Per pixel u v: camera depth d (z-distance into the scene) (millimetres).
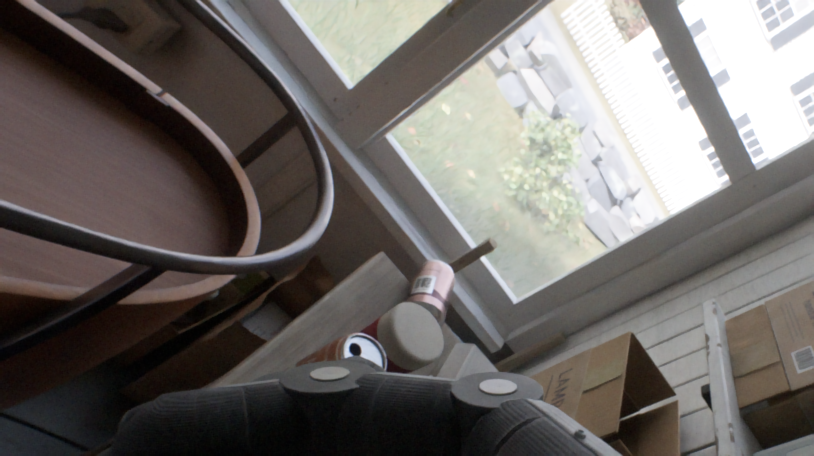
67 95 755
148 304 652
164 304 670
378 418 123
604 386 746
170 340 1243
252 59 769
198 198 809
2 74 726
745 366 644
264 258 634
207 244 788
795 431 591
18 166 682
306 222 1467
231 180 828
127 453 109
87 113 759
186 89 1336
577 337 1453
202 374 1221
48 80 752
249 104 1328
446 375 793
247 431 116
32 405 1185
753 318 722
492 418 119
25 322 624
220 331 1150
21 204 664
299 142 1357
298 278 1403
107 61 765
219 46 1273
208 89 1326
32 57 756
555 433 110
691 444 844
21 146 694
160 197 767
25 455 1155
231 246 806
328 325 720
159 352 1359
